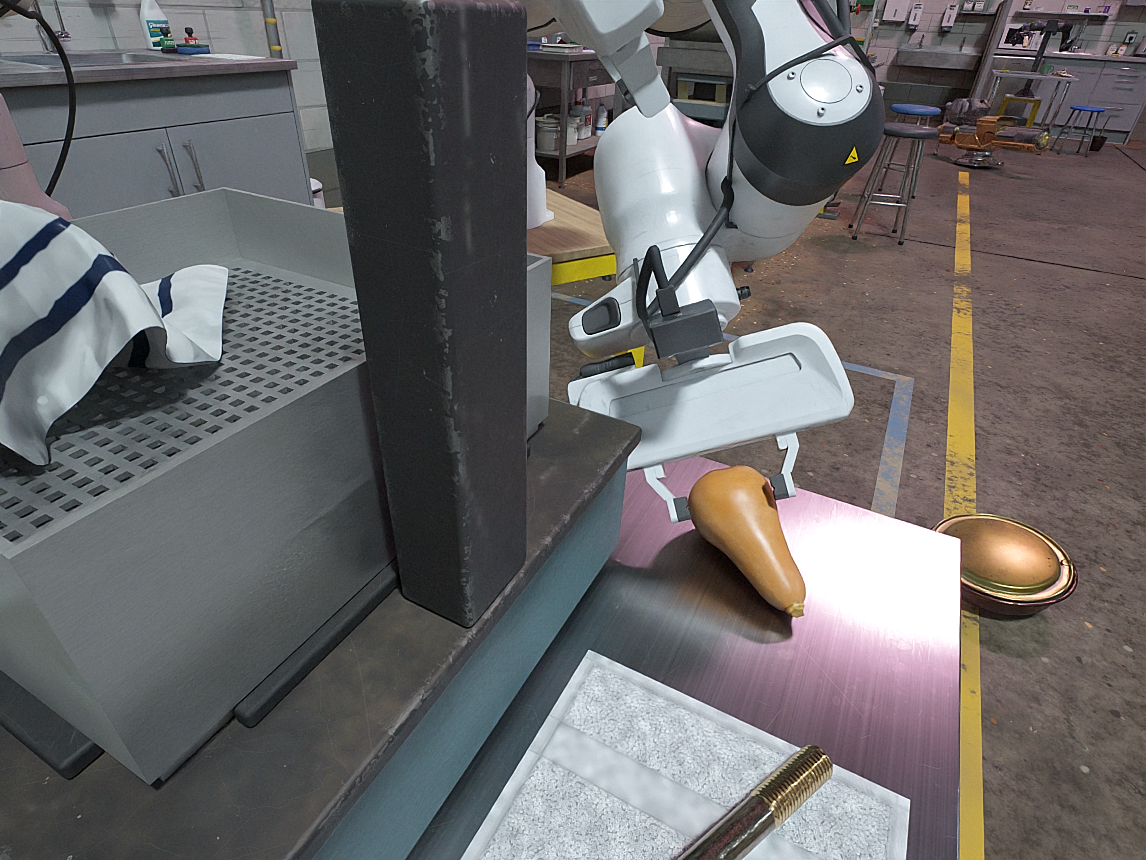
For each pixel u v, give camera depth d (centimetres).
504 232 18.6
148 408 26.4
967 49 844.5
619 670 40.2
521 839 31.8
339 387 20.7
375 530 24.7
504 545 25.0
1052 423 216.3
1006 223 437.6
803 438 202.1
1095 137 717.8
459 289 17.4
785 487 45.7
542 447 35.1
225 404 26.9
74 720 19.3
